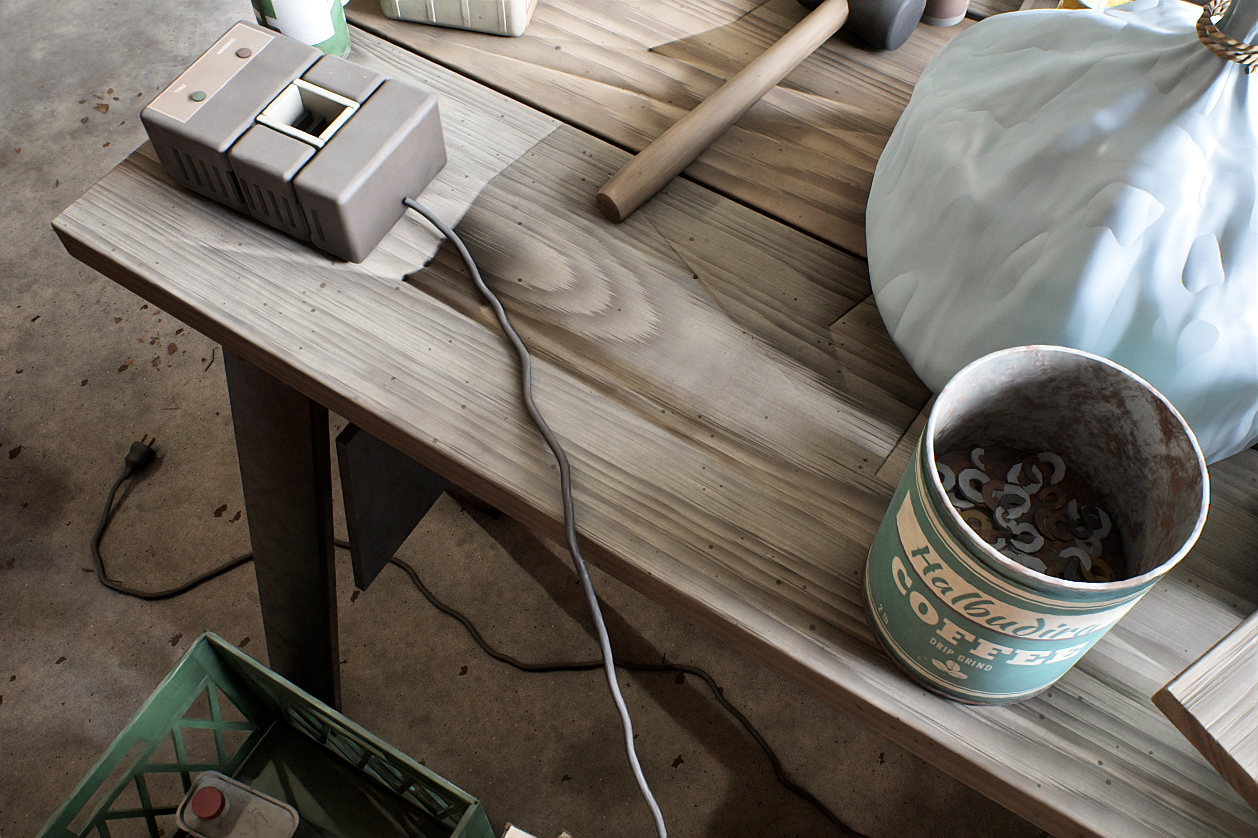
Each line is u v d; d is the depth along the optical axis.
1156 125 0.574
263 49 0.801
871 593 0.635
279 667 1.262
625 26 0.924
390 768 1.146
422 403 0.729
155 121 0.765
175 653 1.387
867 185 0.832
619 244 0.801
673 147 0.809
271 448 0.922
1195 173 0.565
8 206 1.772
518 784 1.307
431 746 1.329
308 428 0.866
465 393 0.733
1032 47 0.655
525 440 0.715
